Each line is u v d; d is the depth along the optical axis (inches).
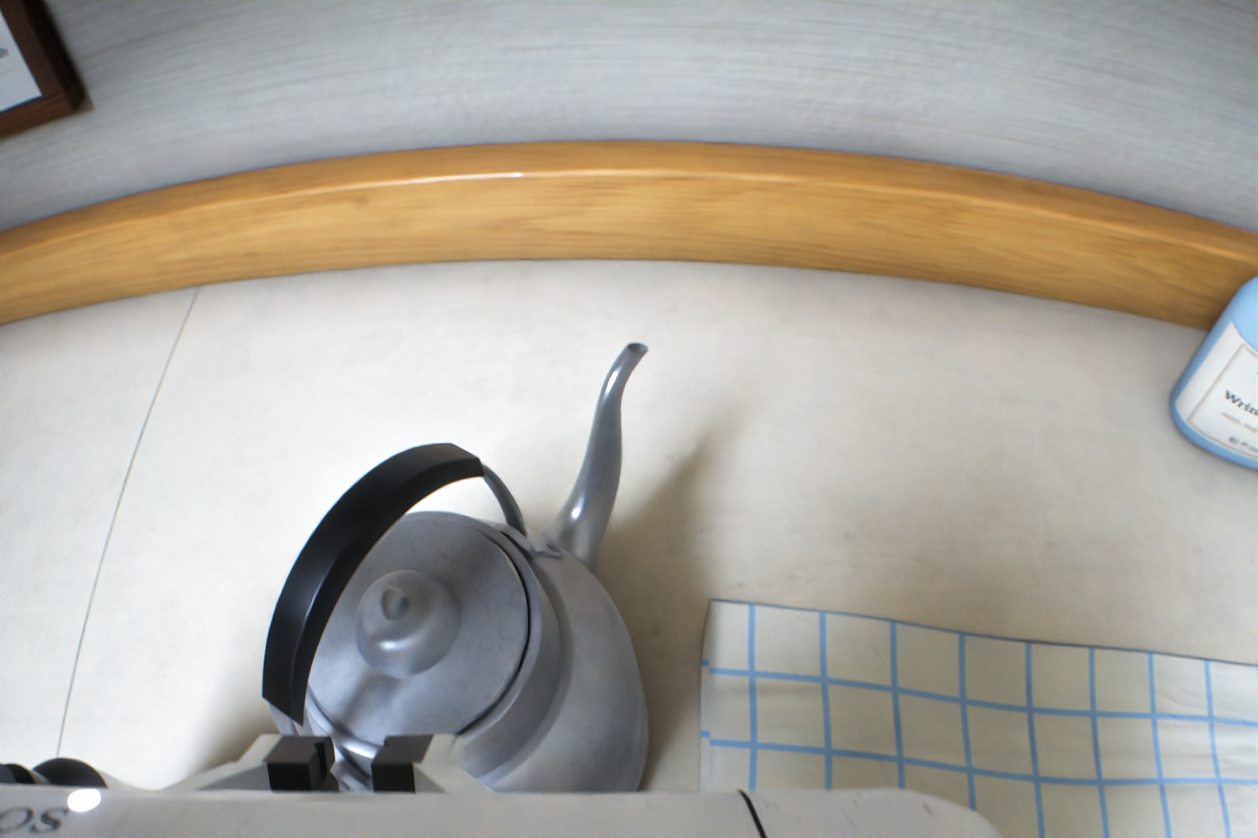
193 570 17.27
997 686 17.22
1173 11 12.79
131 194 17.15
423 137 17.10
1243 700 17.41
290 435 18.21
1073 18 13.52
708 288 19.61
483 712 11.42
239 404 18.42
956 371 19.27
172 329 19.04
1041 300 20.05
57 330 19.09
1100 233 17.71
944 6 13.76
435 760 6.59
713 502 18.08
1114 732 17.08
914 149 17.45
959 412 18.96
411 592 11.15
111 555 17.30
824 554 17.87
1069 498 18.52
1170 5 12.67
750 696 16.92
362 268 19.58
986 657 17.38
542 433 18.37
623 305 19.38
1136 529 18.42
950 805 5.28
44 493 17.69
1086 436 19.00
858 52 15.08
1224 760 17.00
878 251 19.12
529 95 16.22
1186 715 17.25
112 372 18.67
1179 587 18.10
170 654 16.74
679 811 5.19
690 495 18.10
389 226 18.27
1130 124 15.83
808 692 17.02
